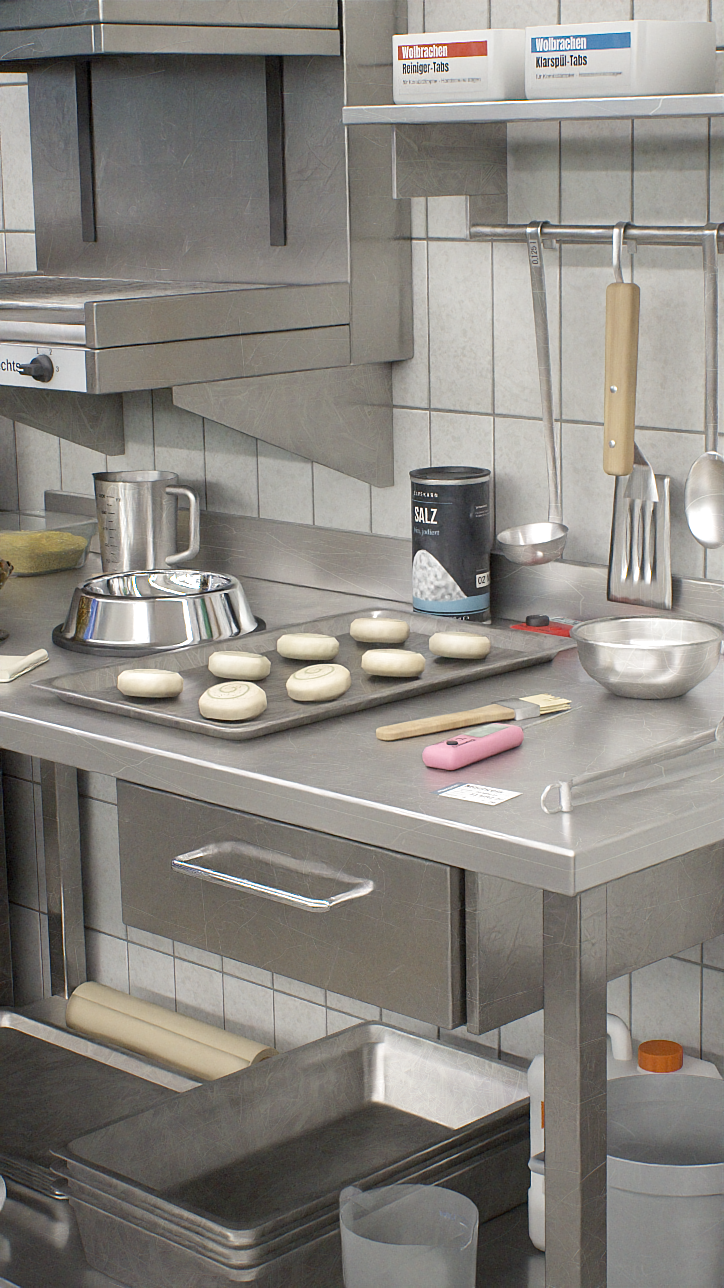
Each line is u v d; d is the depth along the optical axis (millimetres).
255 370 2737
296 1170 2818
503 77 2516
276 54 2703
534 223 2659
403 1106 2979
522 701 2384
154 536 3117
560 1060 1996
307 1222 2510
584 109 2381
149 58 3011
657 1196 2210
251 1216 2700
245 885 2172
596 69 2418
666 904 2249
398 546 2955
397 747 2263
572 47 2435
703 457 2556
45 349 2627
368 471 2947
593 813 2030
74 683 2508
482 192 2732
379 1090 3004
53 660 2678
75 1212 2669
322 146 2824
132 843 2344
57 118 3156
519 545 2690
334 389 2886
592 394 2740
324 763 2211
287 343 2768
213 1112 2823
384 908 2107
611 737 2284
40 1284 2647
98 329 2565
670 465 2678
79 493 3398
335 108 2799
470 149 2709
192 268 3018
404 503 2978
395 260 2879
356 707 2401
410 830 2048
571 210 2718
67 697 2460
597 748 2244
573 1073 1988
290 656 2623
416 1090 2963
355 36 2782
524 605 2825
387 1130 2926
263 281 2932
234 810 2230
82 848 3560
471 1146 2690
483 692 2480
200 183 2982
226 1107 2837
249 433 2795
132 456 3332
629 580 2690
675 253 2627
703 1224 2214
